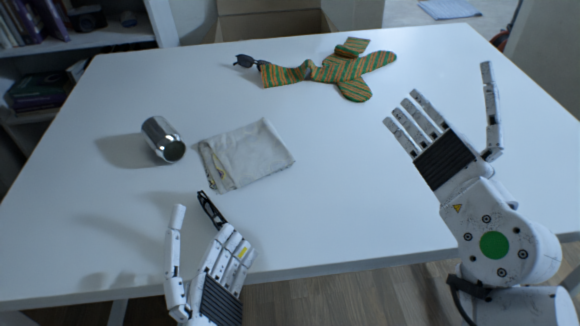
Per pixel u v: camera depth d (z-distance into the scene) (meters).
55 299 0.553
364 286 1.306
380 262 0.583
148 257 0.588
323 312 1.243
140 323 1.237
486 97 0.445
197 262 0.577
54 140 0.828
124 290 0.556
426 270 1.342
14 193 0.707
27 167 0.763
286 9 1.570
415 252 0.575
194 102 0.919
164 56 1.117
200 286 0.415
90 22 1.344
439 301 1.252
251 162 0.726
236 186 0.689
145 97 0.947
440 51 1.068
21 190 0.712
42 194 0.702
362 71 0.975
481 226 0.371
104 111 0.907
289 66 1.036
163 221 0.641
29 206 0.680
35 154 0.794
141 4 1.491
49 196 0.697
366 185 0.685
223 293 0.435
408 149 0.524
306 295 1.291
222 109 0.890
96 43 1.312
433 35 1.150
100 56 1.140
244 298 1.292
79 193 0.700
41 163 0.770
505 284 0.342
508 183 0.673
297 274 0.580
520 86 0.914
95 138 0.827
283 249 0.589
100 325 1.236
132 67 1.074
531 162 0.712
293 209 0.650
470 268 0.370
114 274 0.567
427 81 0.948
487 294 0.378
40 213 0.666
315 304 1.265
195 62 1.079
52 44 1.312
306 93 0.928
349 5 1.651
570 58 1.588
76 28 1.373
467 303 0.381
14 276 0.569
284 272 0.570
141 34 1.336
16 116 1.506
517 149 0.741
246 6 1.548
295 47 1.123
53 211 0.668
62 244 0.612
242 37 1.640
